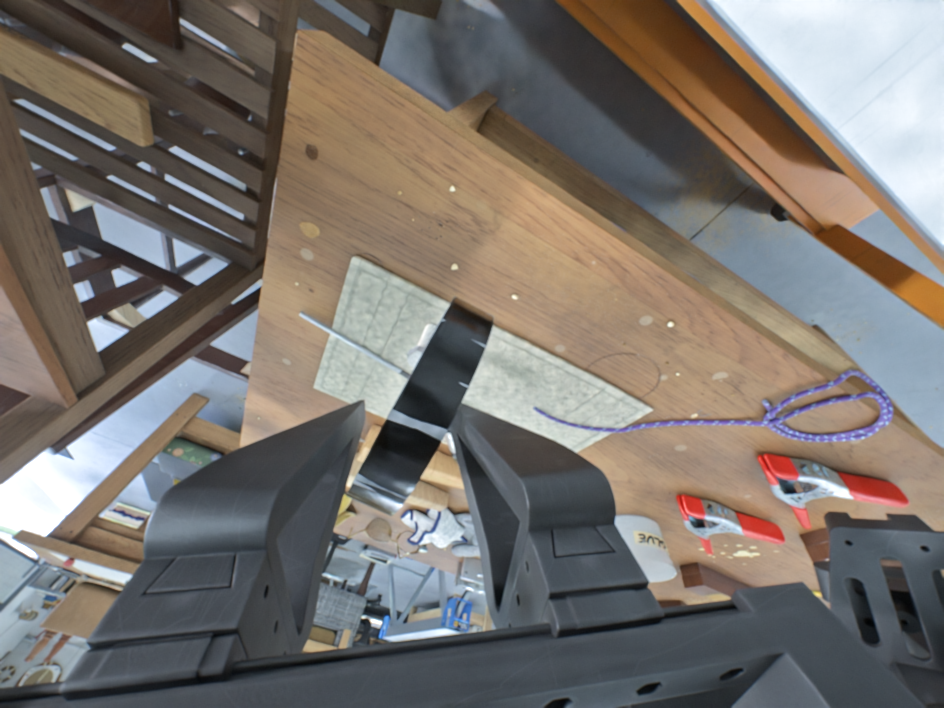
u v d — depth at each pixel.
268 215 0.549
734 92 0.605
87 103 0.420
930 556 0.154
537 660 0.052
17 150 0.217
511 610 0.080
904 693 0.051
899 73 0.181
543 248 0.300
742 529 0.500
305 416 0.552
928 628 0.154
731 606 0.064
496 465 0.087
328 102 0.254
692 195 0.914
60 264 0.280
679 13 0.544
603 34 0.593
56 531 1.437
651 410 0.405
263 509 0.062
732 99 0.612
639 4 0.555
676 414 0.408
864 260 0.632
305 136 0.272
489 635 0.056
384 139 0.264
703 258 0.817
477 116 0.605
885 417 0.354
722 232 0.962
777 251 0.970
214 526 0.060
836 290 1.014
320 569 0.094
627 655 0.053
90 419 0.428
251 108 0.410
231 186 0.487
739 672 0.057
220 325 0.624
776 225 0.927
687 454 0.454
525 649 0.053
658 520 0.584
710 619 0.059
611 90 0.800
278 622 0.069
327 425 0.104
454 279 0.336
